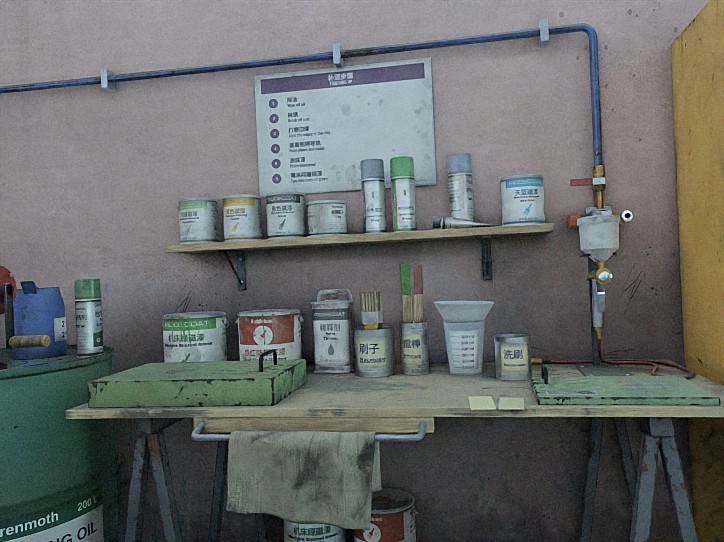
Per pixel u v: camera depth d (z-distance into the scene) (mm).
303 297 1795
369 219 1648
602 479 1652
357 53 1719
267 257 1814
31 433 1419
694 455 1573
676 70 1574
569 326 1664
